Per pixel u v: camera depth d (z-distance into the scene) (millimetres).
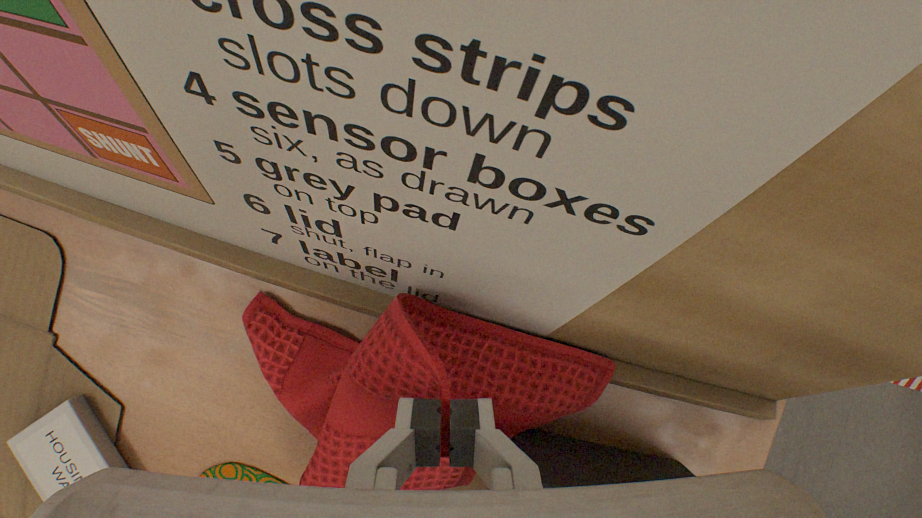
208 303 253
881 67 64
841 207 97
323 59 98
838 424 1188
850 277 121
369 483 114
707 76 77
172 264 251
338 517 95
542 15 76
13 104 155
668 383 255
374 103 108
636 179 109
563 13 74
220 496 97
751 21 65
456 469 224
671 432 269
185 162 164
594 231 136
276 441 254
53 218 246
